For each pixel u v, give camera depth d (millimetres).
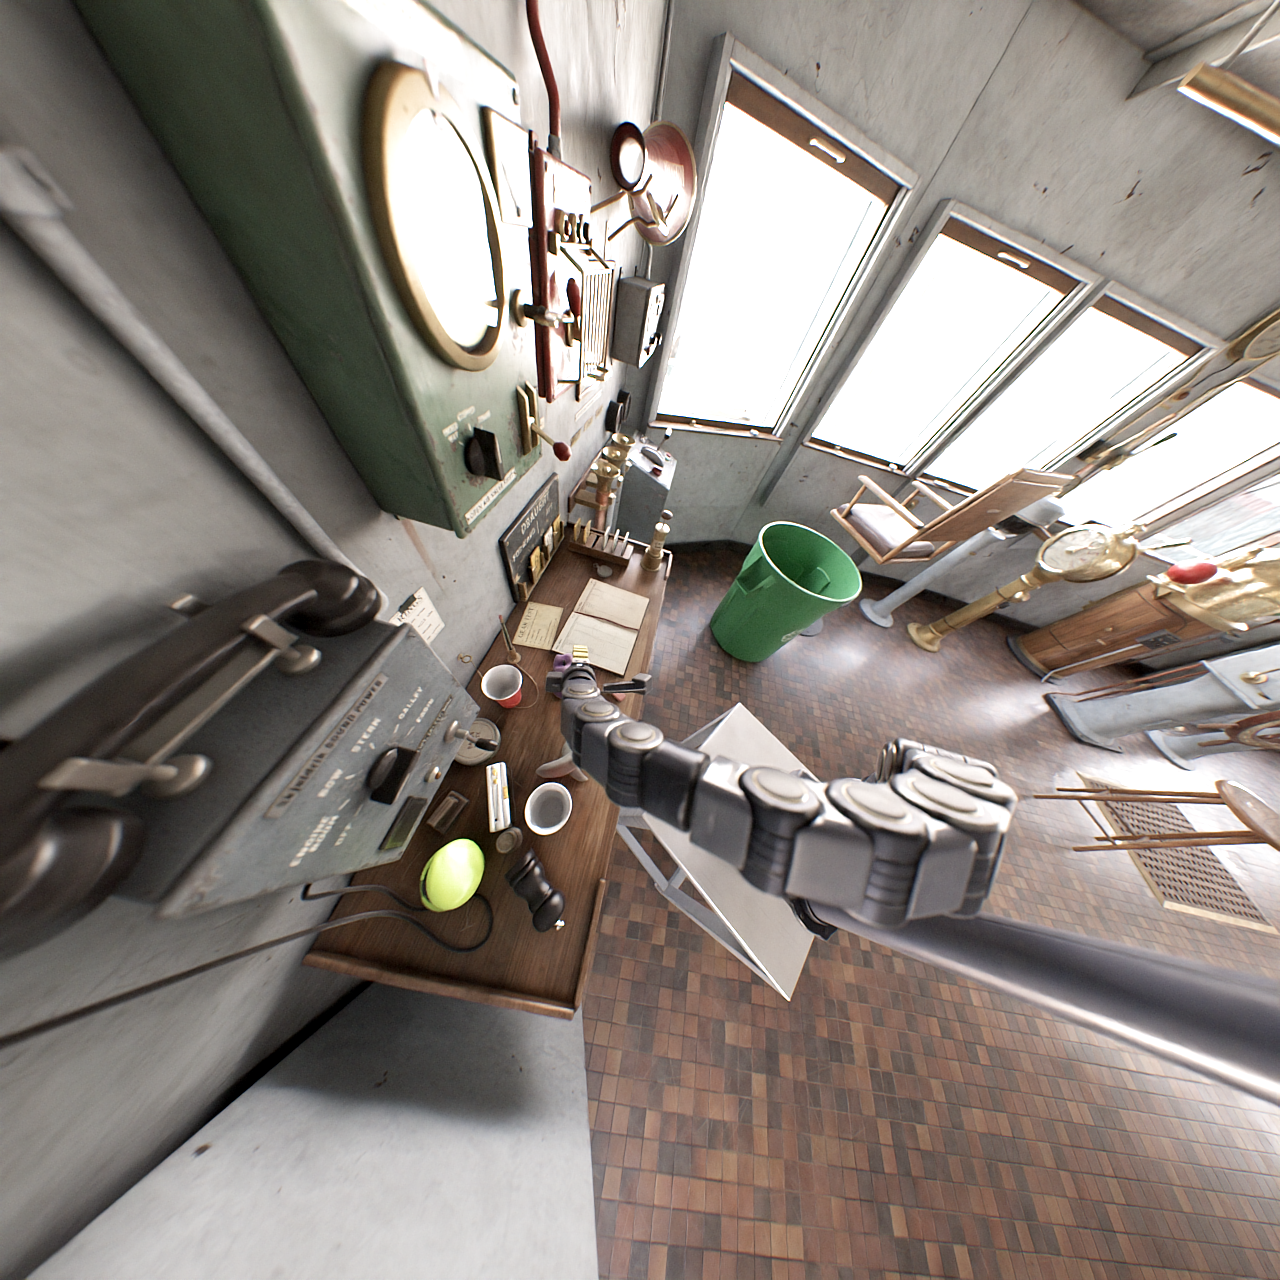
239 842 188
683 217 731
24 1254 217
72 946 201
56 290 138
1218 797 1427
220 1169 280
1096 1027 176
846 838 150
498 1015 583
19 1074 193
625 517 1575
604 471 993
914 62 874
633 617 902
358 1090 382
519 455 421
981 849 155
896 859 146
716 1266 781
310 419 254
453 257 219
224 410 203
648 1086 934
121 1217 238
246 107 136
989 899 1488
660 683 1798
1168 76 852
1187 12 767
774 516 2424
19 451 141
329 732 232
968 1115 1040
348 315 196
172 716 183
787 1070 1015
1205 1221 1007
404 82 155
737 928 518
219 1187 269
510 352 332
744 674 1972
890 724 2000
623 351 1021
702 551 2633
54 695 169
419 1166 321
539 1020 597
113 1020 233
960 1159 977
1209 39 784
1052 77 933
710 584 2410
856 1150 944
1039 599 2776
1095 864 1731
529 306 318
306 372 231
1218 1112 1188
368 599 264
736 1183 863
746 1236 816
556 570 955
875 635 2511
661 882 1090
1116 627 2284
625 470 1253
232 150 147
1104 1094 1148
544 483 801
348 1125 342
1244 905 1783
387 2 146
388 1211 281
